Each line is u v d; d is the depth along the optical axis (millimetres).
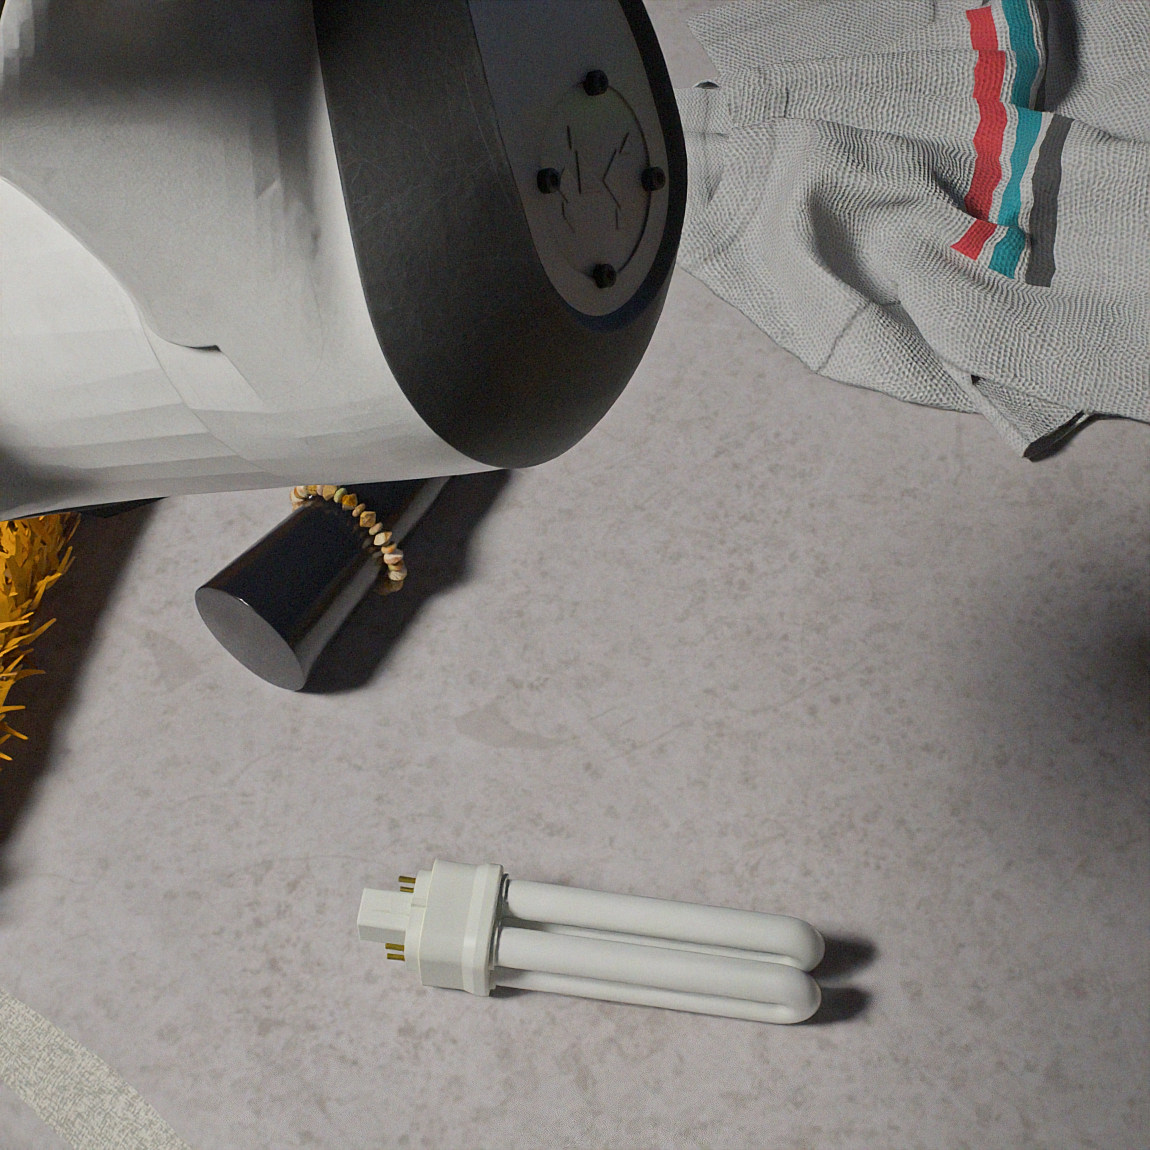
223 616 719
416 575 762
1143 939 682
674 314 827
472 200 339
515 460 376
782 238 810
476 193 339
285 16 329
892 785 714
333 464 381
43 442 409
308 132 335
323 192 338
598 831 706
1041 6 874
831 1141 648
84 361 384
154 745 726
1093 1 905
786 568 762
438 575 762
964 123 854
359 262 341
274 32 328
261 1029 669
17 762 724
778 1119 652
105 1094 663
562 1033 668
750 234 839
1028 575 758
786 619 750
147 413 386
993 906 689
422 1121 653
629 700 733
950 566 761
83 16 307
